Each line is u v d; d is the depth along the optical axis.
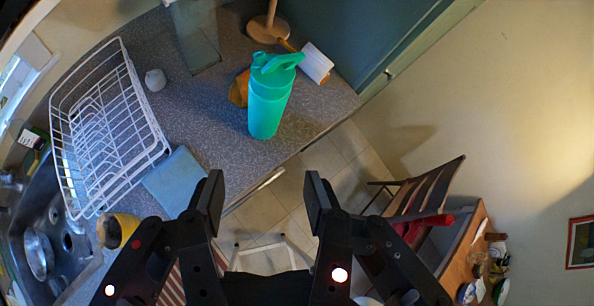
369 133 1.595
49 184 0.332
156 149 0.418
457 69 0.733
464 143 0.922
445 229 1.412
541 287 0.558
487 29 0.486
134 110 0.417
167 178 0.388
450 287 0.745
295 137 0.521
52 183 0.347
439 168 0.887
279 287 0.059
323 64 0.508
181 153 0.402
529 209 0.649
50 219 0.340
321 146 1.545
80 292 0.240
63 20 0.152
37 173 0.254
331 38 0.540
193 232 0.071
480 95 0.700
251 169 0.474
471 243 0.844
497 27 0.439
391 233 0.083
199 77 0.487
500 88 0.586
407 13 0.320
